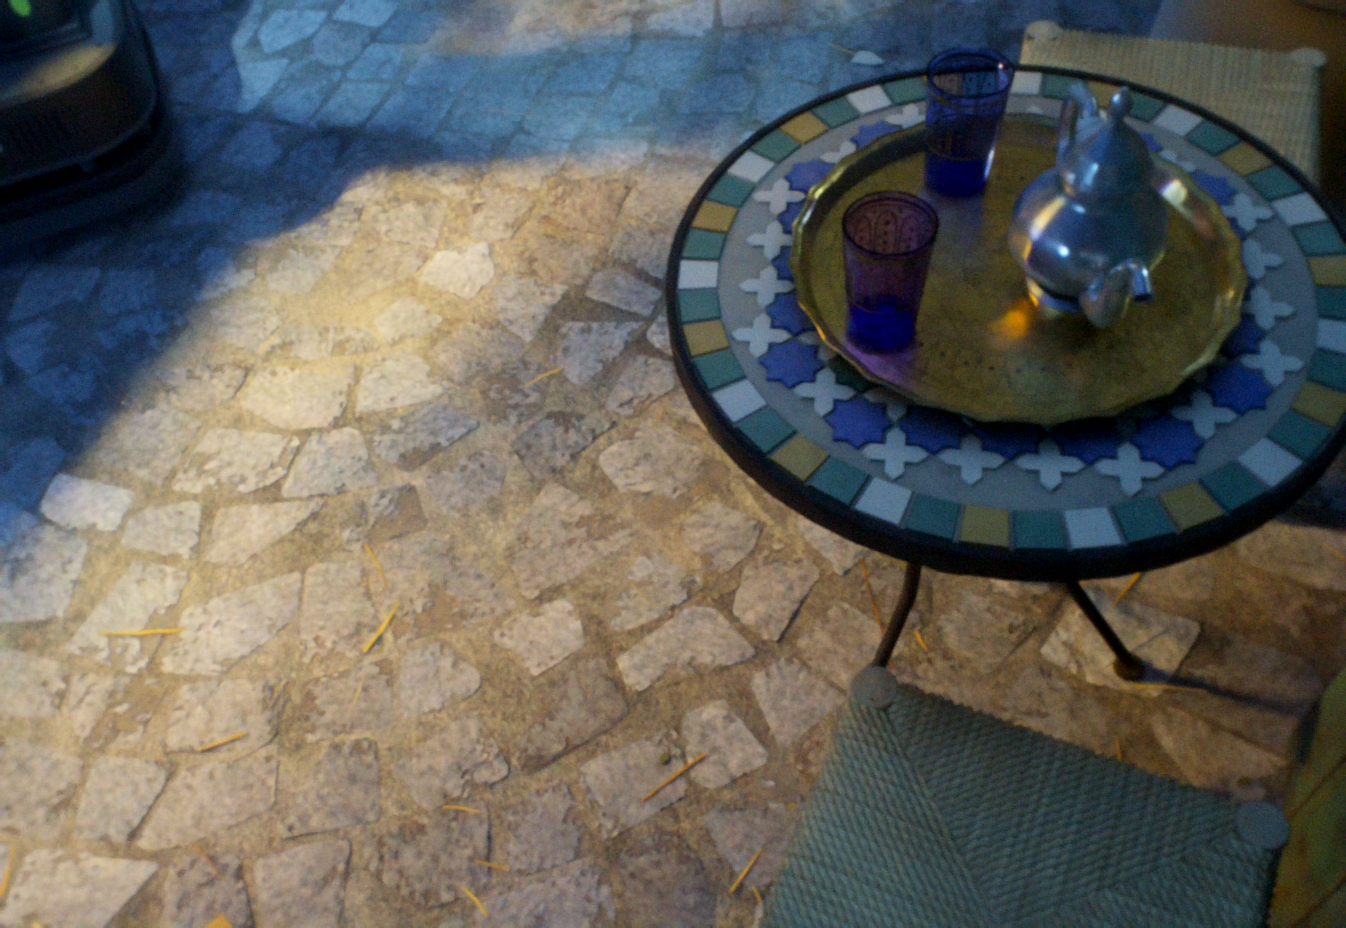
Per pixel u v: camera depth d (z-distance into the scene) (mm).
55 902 1212
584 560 1398
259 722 1311
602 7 2042
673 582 1371
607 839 1203
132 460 1545
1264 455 743
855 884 762
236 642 1373
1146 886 748
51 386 1633
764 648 1315
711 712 1274
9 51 1647
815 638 1315
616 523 1426
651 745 1258
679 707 1282
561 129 1862
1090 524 725
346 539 1443
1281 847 755
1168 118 932
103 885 1218
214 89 1997
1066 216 761
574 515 1437
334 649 1357
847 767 809
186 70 2037
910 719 823
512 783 1248
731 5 2015
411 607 1381
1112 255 757
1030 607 1315
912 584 1062
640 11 2030
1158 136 924
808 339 830
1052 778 791
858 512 746
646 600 1360
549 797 1234
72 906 1209
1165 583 1318
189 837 1241
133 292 1727
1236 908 735
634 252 1689
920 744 815
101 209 1759
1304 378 778
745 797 1216
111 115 1672
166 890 1210
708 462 1466
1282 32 1325
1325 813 1024
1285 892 1079
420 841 1218
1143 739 1219
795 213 903
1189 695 1241
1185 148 913
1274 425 757
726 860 1183
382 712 1306
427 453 1509
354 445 1528
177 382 1617
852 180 908
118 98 1671
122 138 1704
